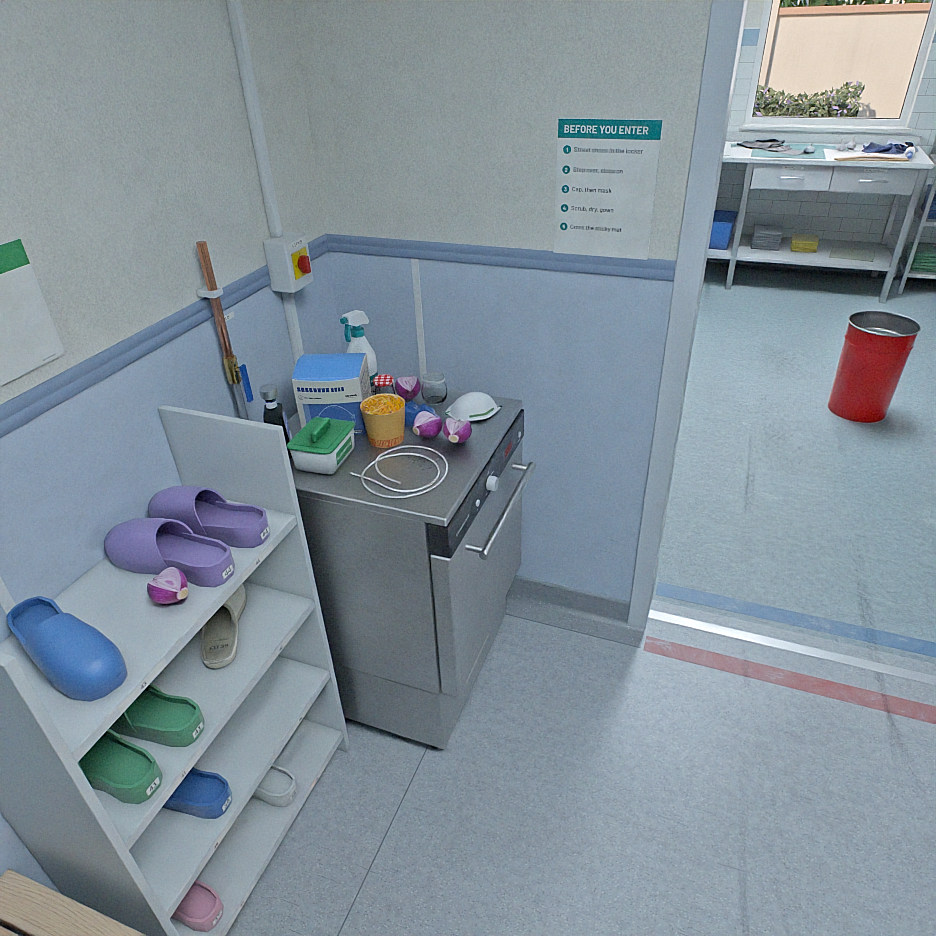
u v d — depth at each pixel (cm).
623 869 173.1
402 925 164.2
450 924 164.0
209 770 159.8
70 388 129.1
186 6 139.8
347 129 181.6
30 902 128.7
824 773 192.5
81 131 123.0
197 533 145.3
